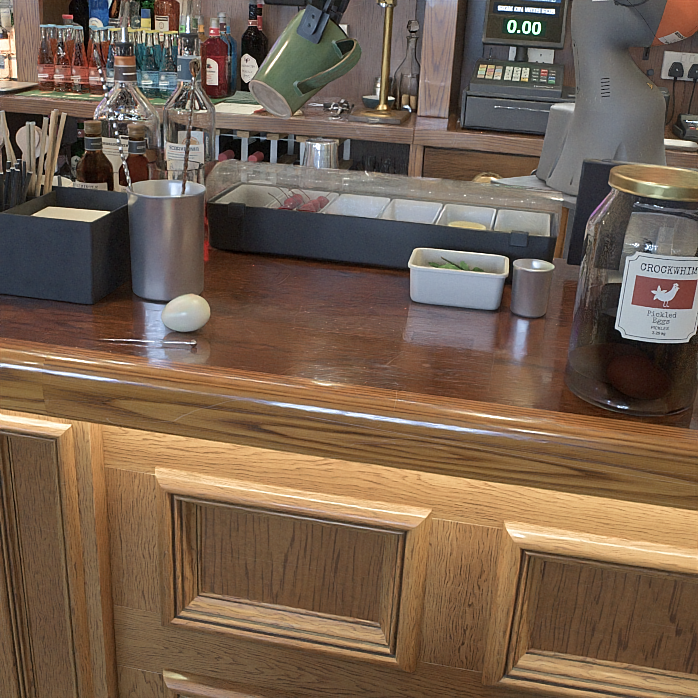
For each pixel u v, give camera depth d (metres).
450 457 0.878
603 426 0.856
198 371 0.925
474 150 2.660
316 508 1.030
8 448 1.080
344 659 1.099
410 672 1.109
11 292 1.104
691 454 0.831
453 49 2.795
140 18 3.121
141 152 1.299
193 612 1.132
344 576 1.092
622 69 1.683
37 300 1.094
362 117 2.692
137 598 1.156
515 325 1.099
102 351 0.960
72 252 1.061
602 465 0.848
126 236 1.143
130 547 1.128
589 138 1.718
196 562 1.121
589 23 1.669
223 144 3.149
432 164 2.680
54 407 0.953
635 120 1.683
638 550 0.973
